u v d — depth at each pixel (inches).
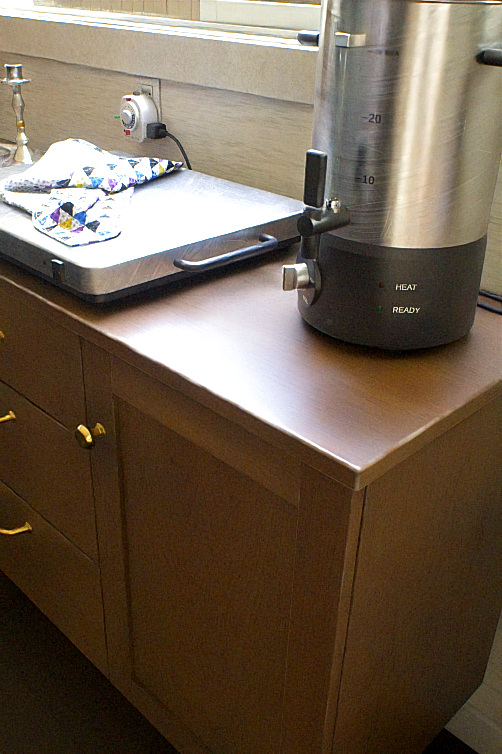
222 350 31.59
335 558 27.20
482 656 45.33
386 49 25.88
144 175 44.92
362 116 27.28
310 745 32.53
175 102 52.08
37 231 36.76
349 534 26.34
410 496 28.84
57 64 60.67
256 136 47.69
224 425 29.47
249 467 29.18
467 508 33.93
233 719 37.51
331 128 28.54
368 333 30.69
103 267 32.90
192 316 34.61
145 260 34.40
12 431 45.21
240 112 48.01
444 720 44.39
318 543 27.62
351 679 31.33
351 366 30.63
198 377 29.43
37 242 35.30
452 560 35.04
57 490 43.23
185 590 36.75
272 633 32.40
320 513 26.99
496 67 26.40
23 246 36.01
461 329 31.60
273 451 27.78
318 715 31.32
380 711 35.48
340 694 31.10
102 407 36.13
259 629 33.04
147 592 39.84
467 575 37.49
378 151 27.49
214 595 34.90
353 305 30.47
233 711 37.24
